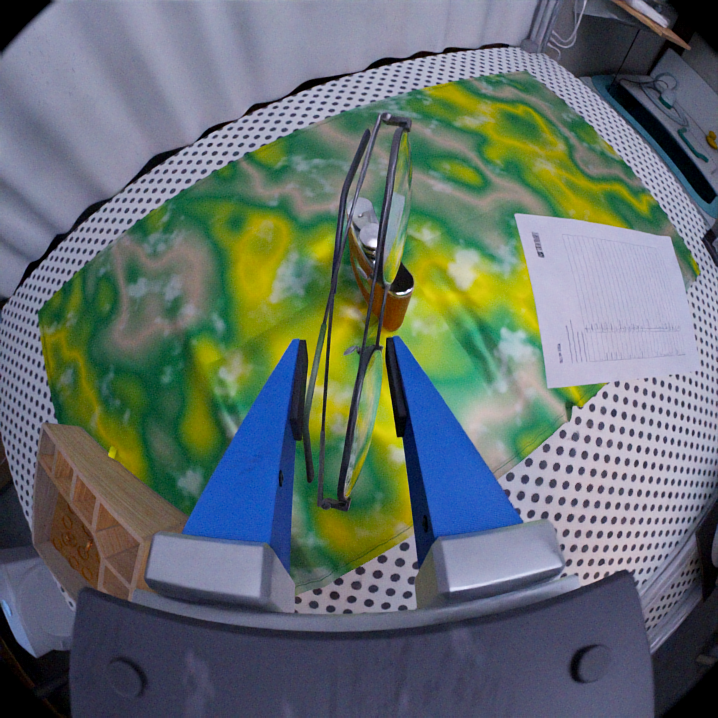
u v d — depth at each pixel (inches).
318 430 13.25
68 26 5.12
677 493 12.05
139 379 13.78
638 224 15.13
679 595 10.50
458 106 16.78
